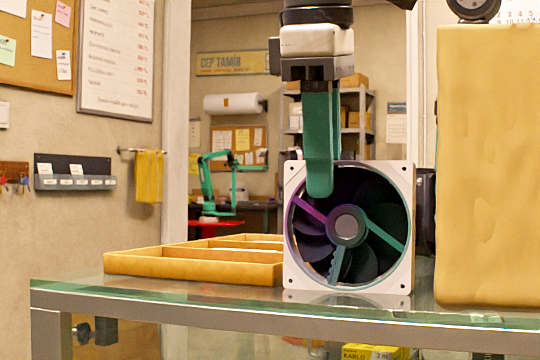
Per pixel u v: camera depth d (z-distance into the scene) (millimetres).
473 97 560
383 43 6510
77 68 2445
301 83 622
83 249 2489
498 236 554
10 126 2143
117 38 2647
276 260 794
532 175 547
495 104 555
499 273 553
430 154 2540
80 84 2446
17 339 2168
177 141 3023
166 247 850
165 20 2972
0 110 2075
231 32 7130
